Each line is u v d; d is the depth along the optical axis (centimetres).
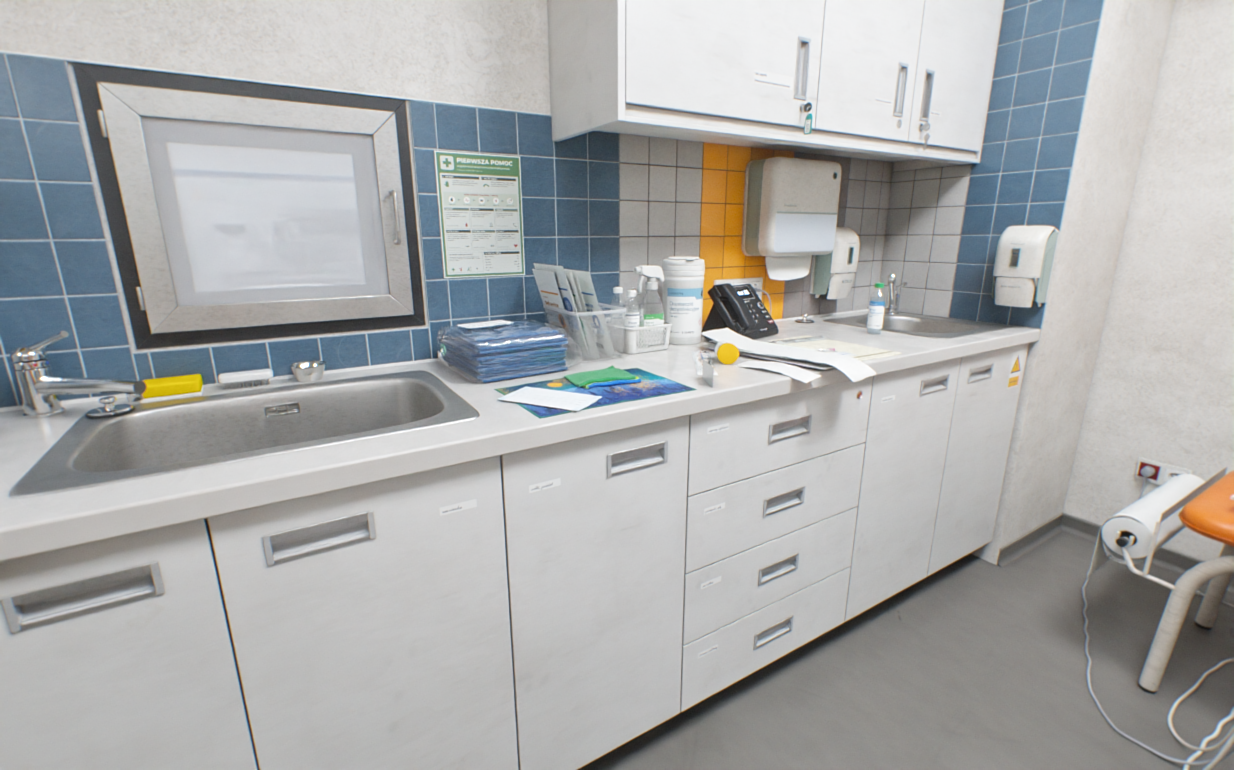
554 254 151.3
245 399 110.0
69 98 97.3
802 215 179.3
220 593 75.3
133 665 71.5
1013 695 148.0
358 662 87.2
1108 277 203.4
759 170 174.8
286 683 82.1
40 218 98.6
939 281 209.0
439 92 128.6
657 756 131.1
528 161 142.1
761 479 128.6
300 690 83.4
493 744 104.4
